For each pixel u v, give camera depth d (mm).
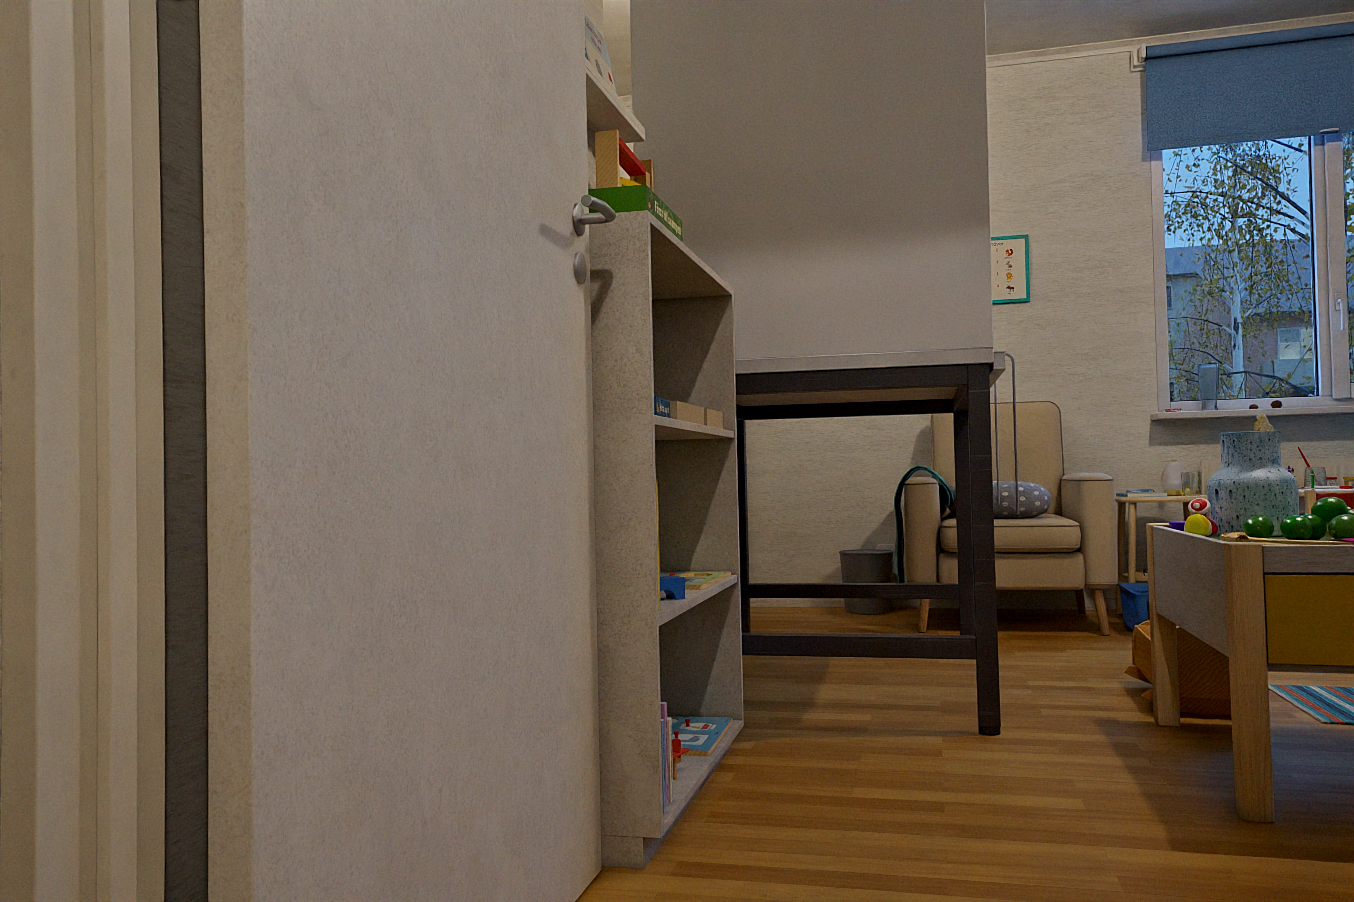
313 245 956
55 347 746
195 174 1125
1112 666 3419
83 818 761
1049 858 1749
